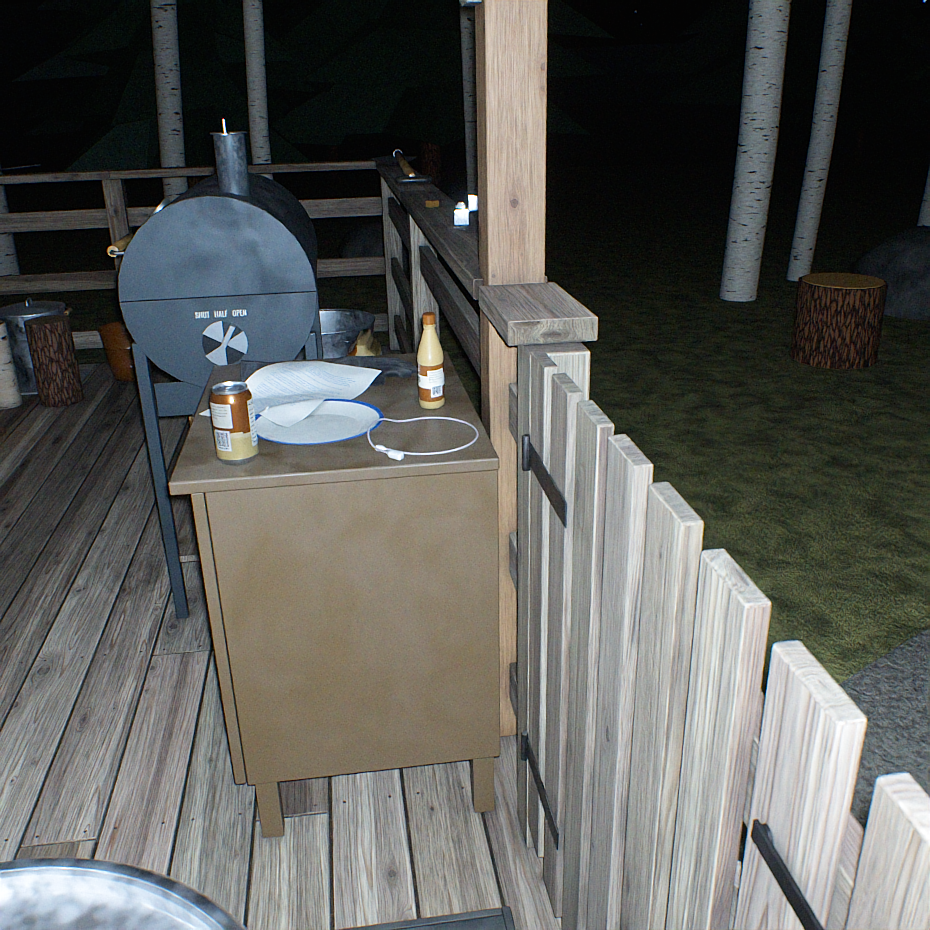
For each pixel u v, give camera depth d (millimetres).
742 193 5606
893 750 1881
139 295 2070
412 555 1491
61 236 9335
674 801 862
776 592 2487
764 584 2529
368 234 6944
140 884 664
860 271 5728
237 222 2041
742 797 702
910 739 1911
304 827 1709
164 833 1700
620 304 5805
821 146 6035
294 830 1702
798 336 4511
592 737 1137
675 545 765
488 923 1498
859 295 4261
